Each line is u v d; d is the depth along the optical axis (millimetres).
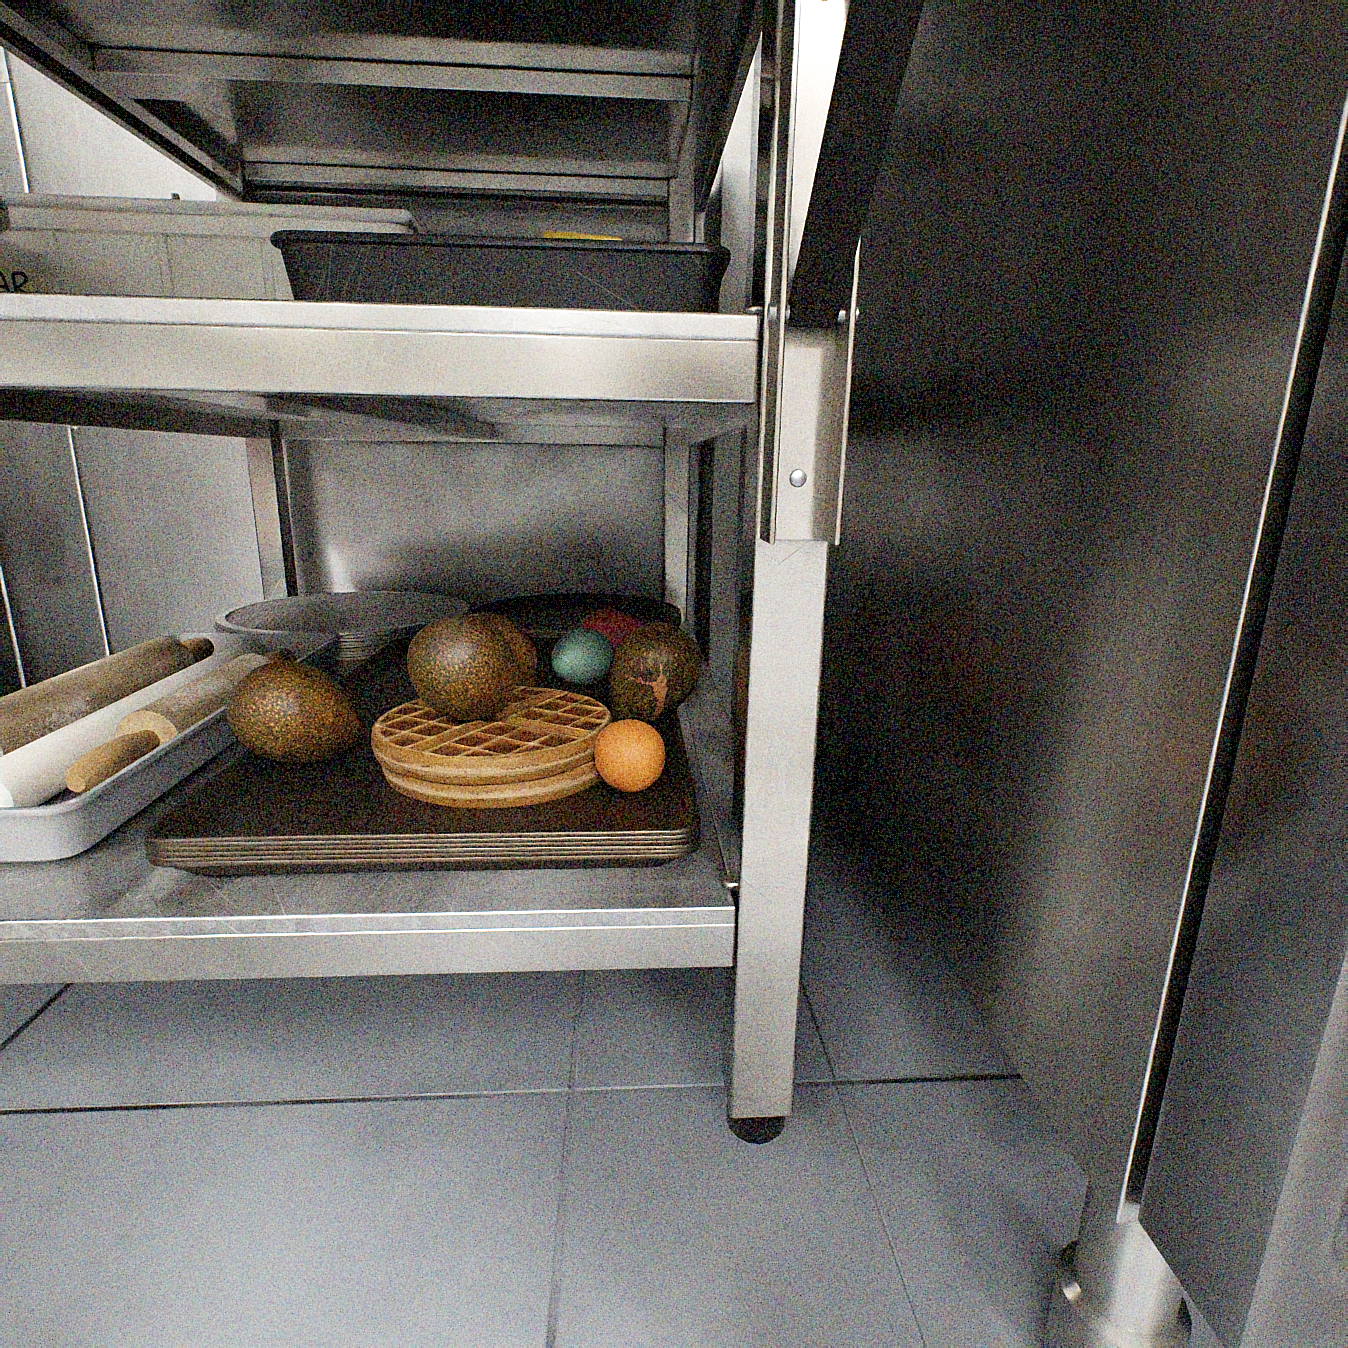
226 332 352
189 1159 474
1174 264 251
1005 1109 522
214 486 1287
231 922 426
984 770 384
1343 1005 200
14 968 425
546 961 445
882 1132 502
